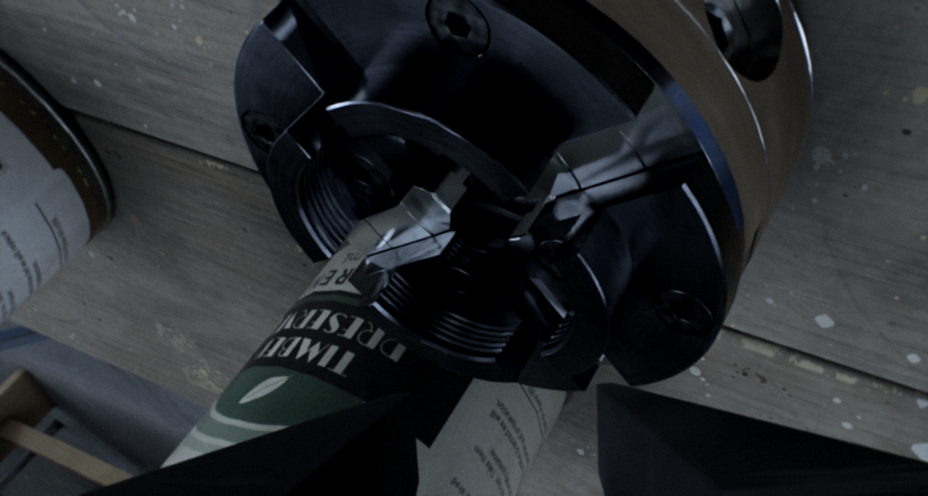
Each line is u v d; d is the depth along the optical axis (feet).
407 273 0.678
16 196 1.117
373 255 0.737
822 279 0.741
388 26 0.514
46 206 1.151
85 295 1.563
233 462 0.225
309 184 0.617
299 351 0.878
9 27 1.078
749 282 0.781
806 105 0.593
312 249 0.644
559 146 0.513
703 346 0.572
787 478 0.190
